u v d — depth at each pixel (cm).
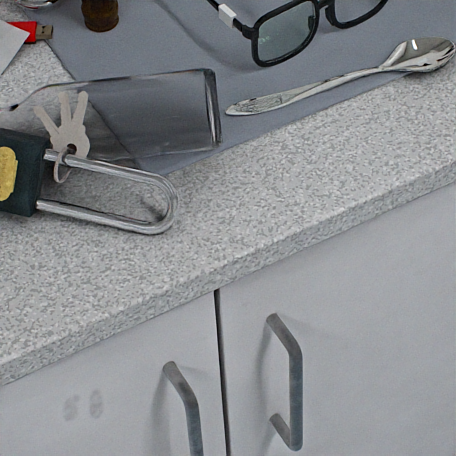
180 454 105.0
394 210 97.6
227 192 93.2
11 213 92.7
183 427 102.6
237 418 105.7
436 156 94.8
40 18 106.0
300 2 98.5
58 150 90.8
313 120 97.6
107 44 103.6
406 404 118.2
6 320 86.5
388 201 93.8
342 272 99.6
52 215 92.4
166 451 103.7
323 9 105.5
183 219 91.7
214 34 104.0
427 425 122.9
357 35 103.3
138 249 90.1
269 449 111.4
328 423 113.5
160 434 101.7
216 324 97.6
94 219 90.8
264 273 94.8
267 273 94.9
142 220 90.7
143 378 95.8
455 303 110.9
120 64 102.1
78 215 90.9
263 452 111.2
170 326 93.3
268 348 101.3
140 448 101.6
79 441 97.0
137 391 96.5
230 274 90.2
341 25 103.0
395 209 97.6
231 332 97.5
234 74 100.8
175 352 95.7
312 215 91.5
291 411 102.0
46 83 101.3
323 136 96.5
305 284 98.2
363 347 108.1
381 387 113.9
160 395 98.3
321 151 95.5
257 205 92.3
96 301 87.3
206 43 103.3
